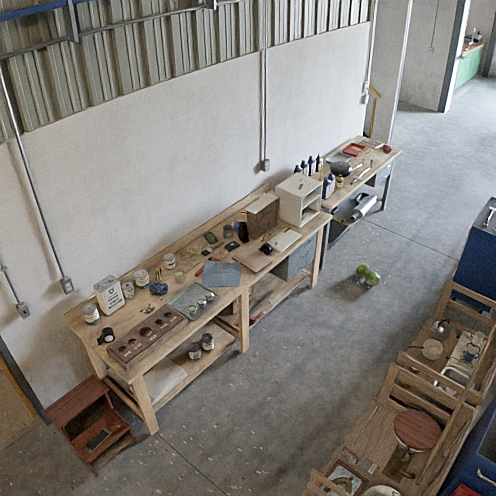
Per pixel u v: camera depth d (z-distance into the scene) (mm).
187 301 3240
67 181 2649
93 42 2409
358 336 4039
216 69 3226
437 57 7971
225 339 3853
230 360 3876
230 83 3407
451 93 8380
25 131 2322
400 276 4668
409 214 5595
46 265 2773
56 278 2879
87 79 2480
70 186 2681
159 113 2993
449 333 3613
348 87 4907
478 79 10494
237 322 4007
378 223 5451
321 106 4614
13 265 2576
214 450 3198
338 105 4893
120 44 2552
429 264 4806
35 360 3000
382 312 4265
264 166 4173
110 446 3160
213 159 3635
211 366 3828
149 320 3011
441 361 3454
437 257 4897
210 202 3838
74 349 3268
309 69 4160
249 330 4147
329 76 4494
